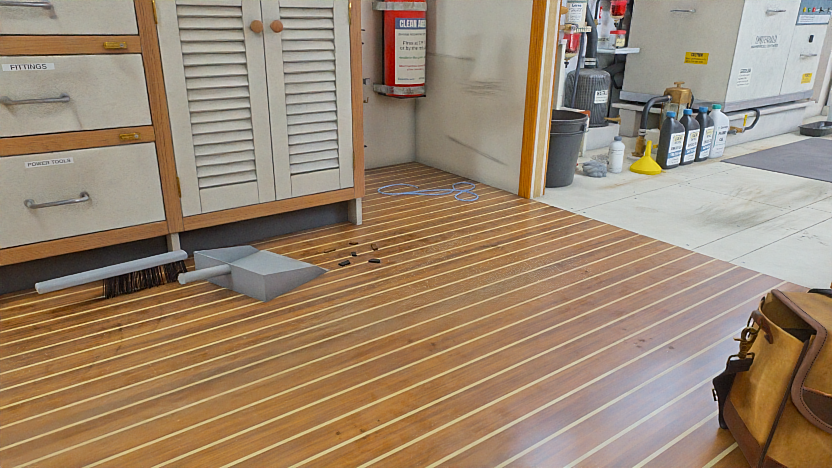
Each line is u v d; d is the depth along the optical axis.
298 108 1.548
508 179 2.124
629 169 2.458
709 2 2.685
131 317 1.236
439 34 2.267
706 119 2.521
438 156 2.421
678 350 1.136
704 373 1.065
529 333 1.189
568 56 2.528
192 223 1.463
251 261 1.506
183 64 1.349
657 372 1.065
